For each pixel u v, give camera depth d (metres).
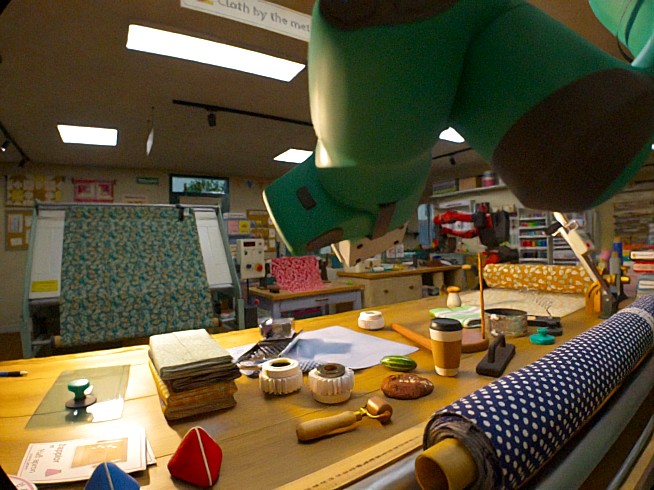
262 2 1.509
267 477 0.378
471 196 6.319
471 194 6.318
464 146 4.931
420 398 0.575
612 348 0.435
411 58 0.147
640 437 0.362
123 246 2.161
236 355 0.840
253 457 0.419
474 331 0.903
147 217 2.372
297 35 1.610
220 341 0.972
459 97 0.208
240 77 2.670
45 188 4.666
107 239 2.136
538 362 0.390
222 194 6.258
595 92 0.155
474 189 5.975
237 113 3.348
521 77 0.177
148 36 1.955
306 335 1.008
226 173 6.233
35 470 0.332
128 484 0.313
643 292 0.888
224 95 2.985
